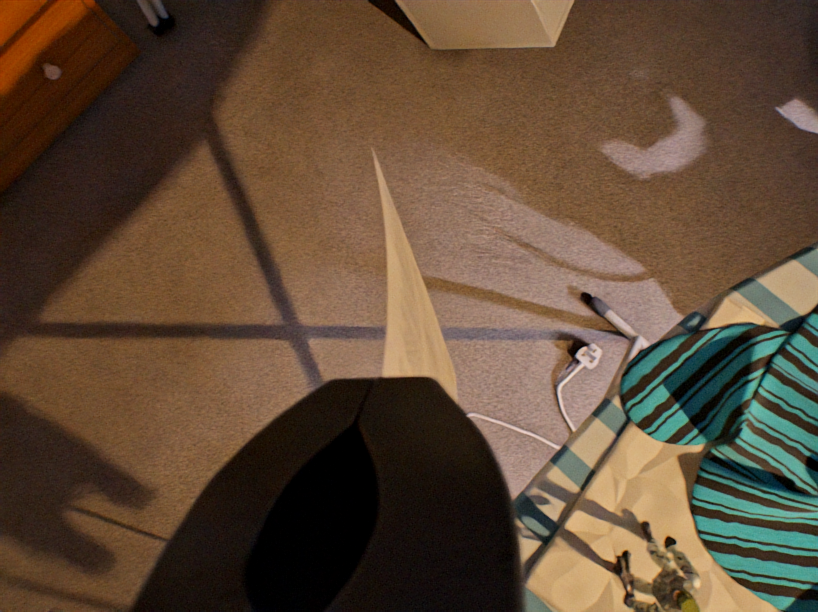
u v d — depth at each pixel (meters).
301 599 0.116
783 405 0.419
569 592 0.423
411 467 0.109
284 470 0.113
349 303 1.359
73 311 1.426
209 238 1.420
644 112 1.360
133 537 1.324
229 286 1.395
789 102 1.329
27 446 1.384
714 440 0.421
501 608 0.081
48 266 1.452
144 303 1.411
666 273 1.296
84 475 1.358
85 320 1.419
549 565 0.427
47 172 1.495
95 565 1.322
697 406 0.432
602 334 1.289
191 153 1.461
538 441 1.267
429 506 0.099
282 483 0.109
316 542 0.122
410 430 0.122
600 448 0.438
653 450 0.432
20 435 1.390
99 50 1.420
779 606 0.405
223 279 1.400
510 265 1.335
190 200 1.441
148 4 1.422
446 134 1.401
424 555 0.090
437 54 1.436
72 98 1.459
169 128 1.479
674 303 1.284
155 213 1.445
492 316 1.320
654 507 0.427
